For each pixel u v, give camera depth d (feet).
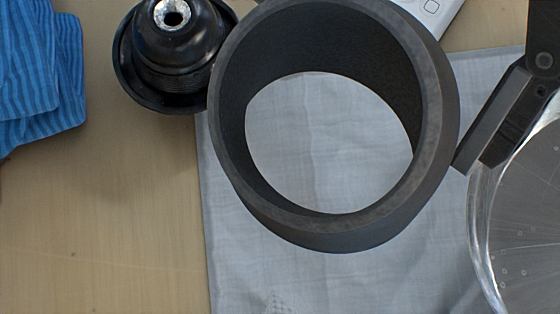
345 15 1.533
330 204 2.215
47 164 2.242
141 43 2.124
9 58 2.192
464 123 2.253
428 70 1.388
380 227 1.524
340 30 1.589
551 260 2.142
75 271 2.189
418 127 1.658
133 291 2.179
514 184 2.179
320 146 2.243
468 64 2.284
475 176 2.085
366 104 2.265
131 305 2.172
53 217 2.216
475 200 2.077
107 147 2.250
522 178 2.182
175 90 2.186
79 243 2.203
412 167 1.396
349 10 1.507
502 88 1.496
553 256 2.144
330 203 2.215
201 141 2.248
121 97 2.275
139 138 2.254
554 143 2.198
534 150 2.195
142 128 2.259
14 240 2.205
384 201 1.408
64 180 2.234
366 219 1.419
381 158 2.237
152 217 2.214
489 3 2.319
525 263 2.141
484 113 1.510
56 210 2.219
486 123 1.512
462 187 2.221
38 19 2.245
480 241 2.094
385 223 1.506
